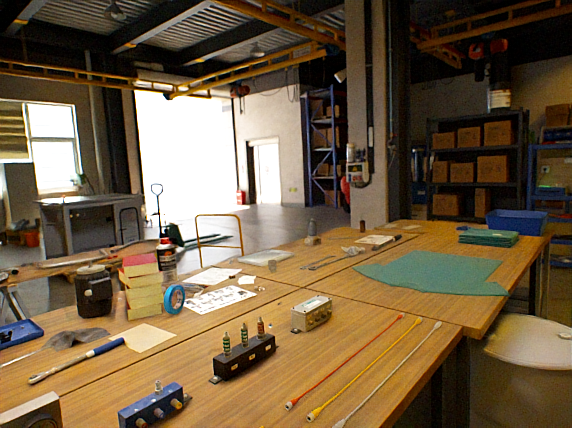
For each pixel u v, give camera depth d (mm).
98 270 1556
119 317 1545
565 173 4613
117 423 893
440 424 1344
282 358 1157
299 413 898
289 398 958
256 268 2185
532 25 10019
